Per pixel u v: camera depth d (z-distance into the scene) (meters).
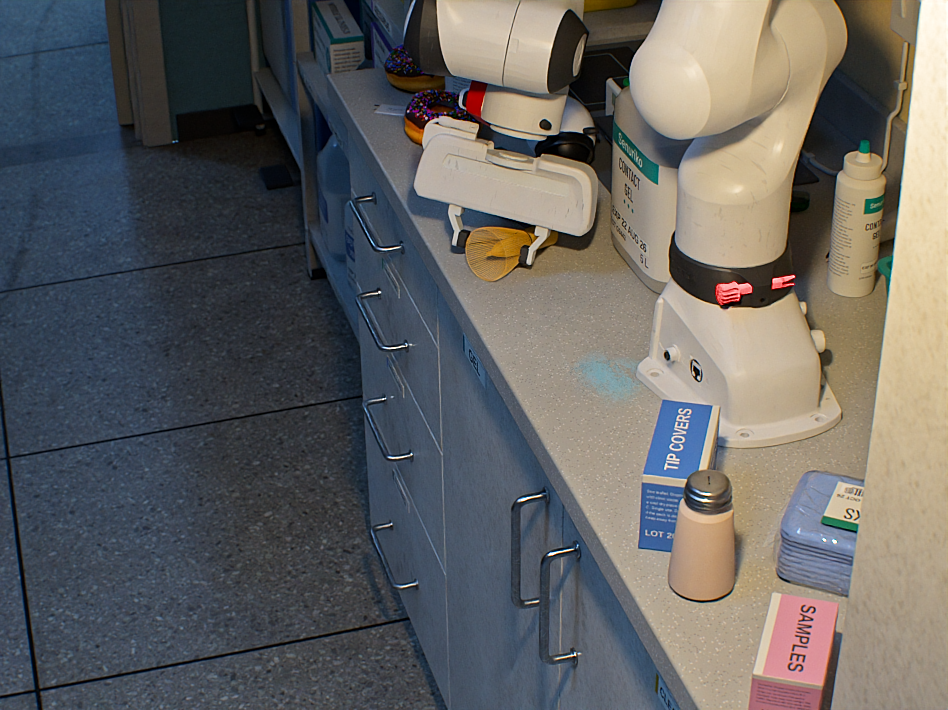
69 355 3.496
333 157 3.426
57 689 2.647
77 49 4.948
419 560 2.478
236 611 2.806
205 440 3.228
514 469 1.860
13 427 3.275
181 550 2.945
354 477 3.119
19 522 3.018
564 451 1.621
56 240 3.928
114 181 4.184
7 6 5.292
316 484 3.103
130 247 3.889
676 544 1.419
